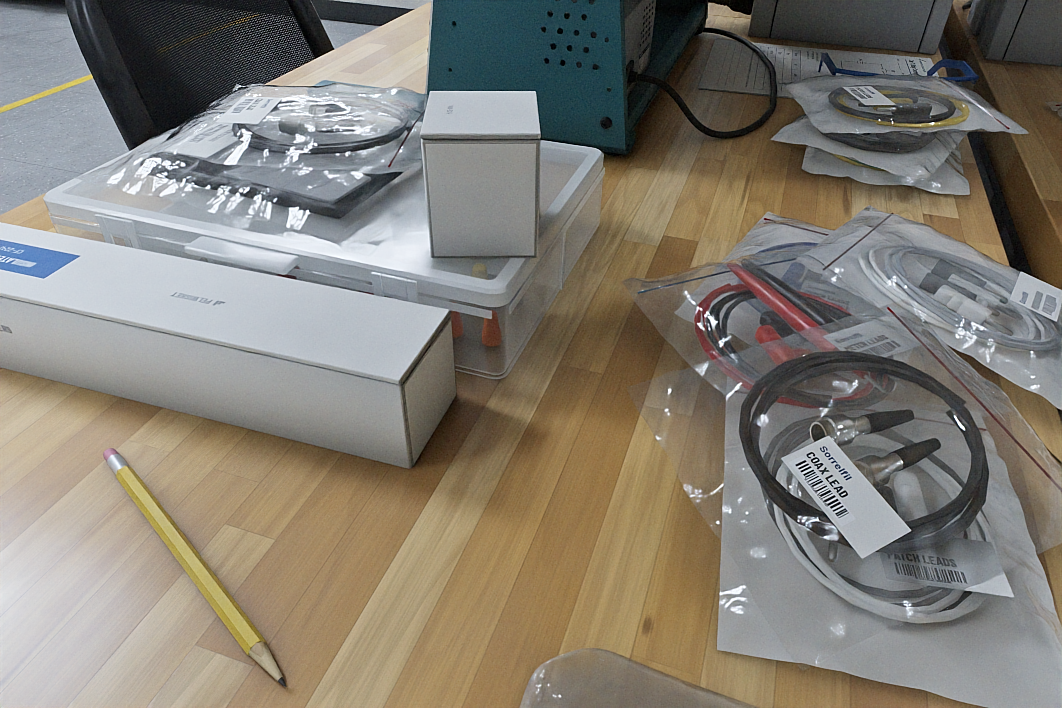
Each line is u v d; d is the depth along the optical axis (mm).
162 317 378
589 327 480
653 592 322
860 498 307
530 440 396
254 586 322
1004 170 758
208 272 413
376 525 349
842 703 285
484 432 400
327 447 388
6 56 3420
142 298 392
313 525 349
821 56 891
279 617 310
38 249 429
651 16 774
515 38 649
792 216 609
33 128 2736
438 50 679
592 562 334
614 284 522
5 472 373
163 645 300
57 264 417
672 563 335
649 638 305
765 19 1026
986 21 1004
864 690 289
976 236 585
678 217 604
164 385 399
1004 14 935
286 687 286
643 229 587
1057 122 790
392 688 287
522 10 633
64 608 312
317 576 326
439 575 328
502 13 640
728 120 782
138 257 425
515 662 296
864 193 645
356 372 347
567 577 328
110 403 415
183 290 398
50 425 400
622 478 375
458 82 691
